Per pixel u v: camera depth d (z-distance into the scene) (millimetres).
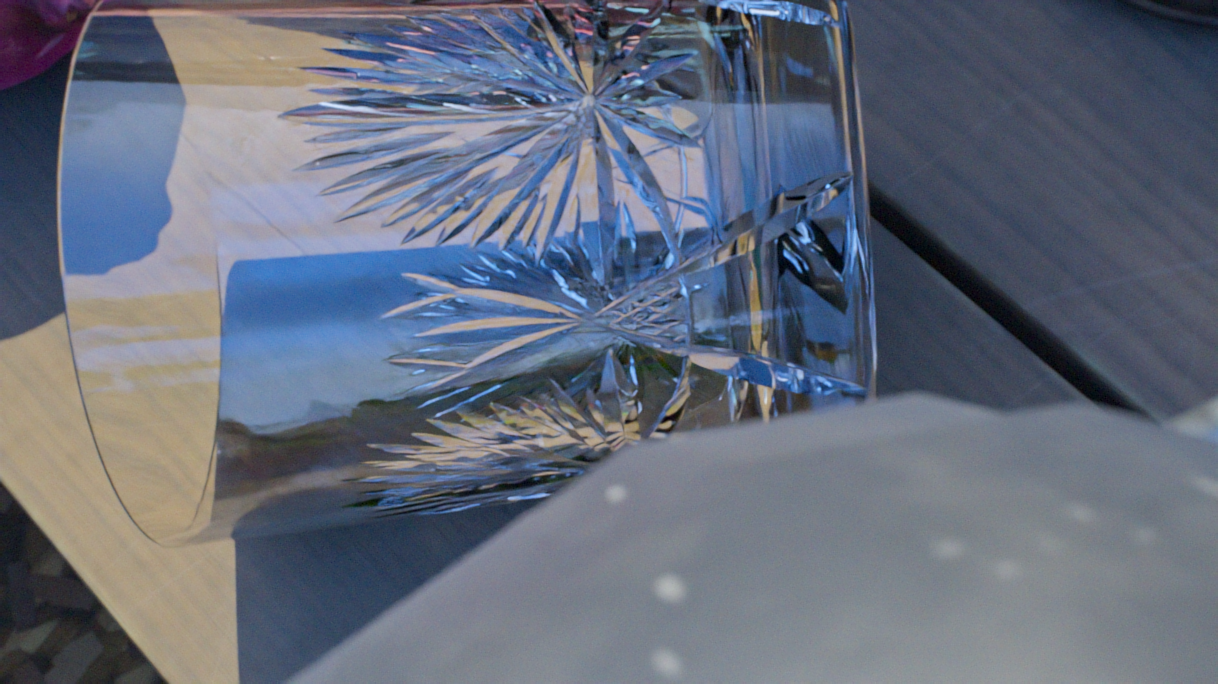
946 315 311
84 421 330
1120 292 308
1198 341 302
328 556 313
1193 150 315
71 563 321
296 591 312
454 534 311
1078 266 311
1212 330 303
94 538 322
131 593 317
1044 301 309
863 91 329
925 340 310
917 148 324
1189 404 299
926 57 330
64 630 1252
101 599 318
